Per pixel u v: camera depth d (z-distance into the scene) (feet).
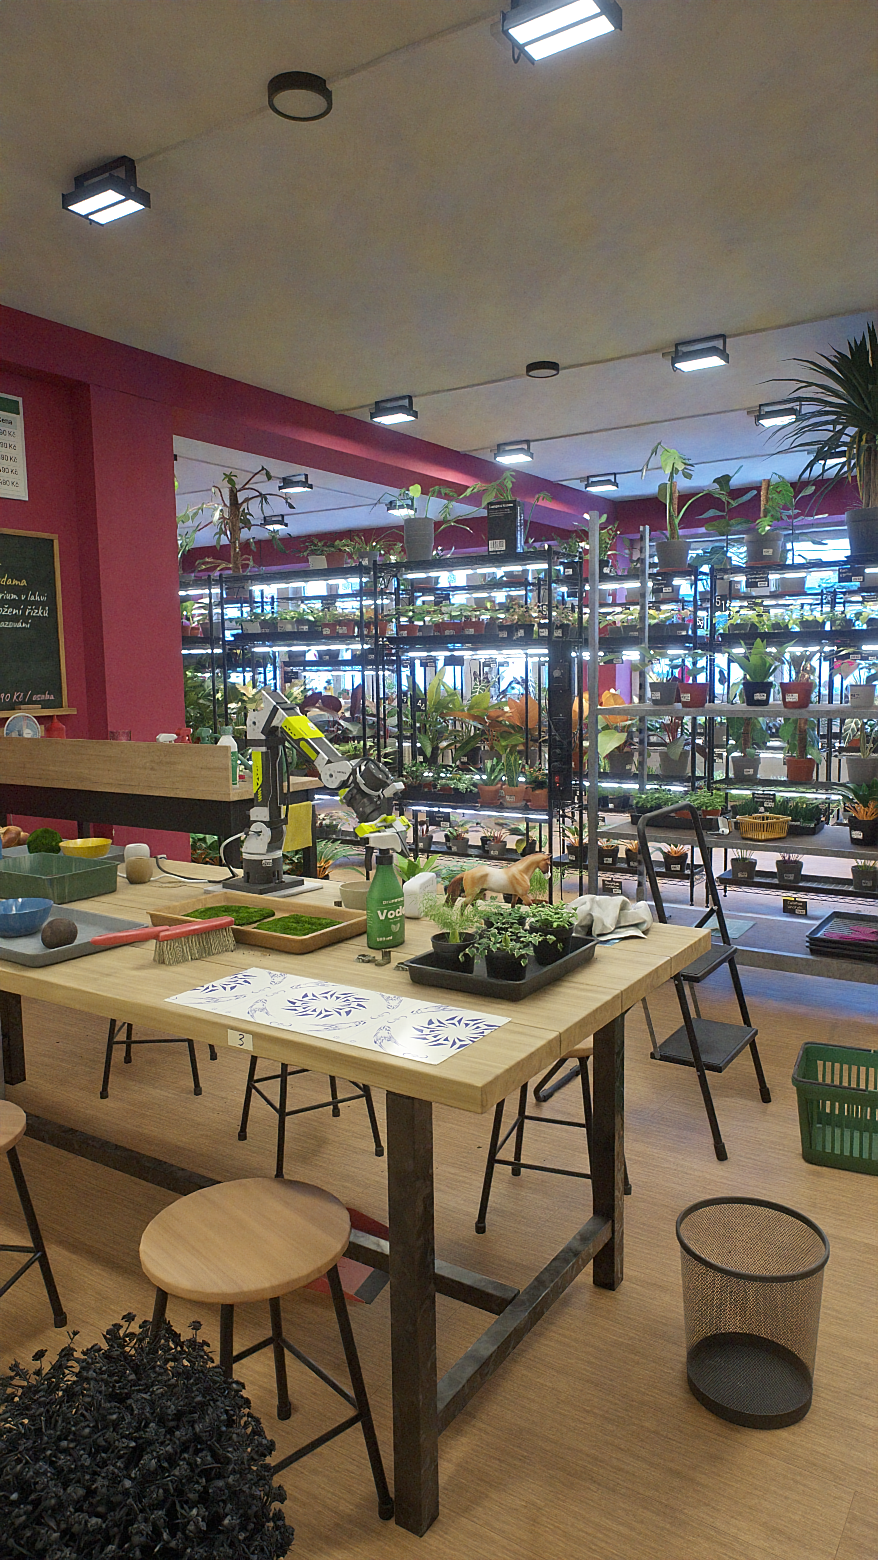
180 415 17.752
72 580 16.192
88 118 9.651
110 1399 3.516
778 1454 5.507
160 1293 5.055
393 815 7.472
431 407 20.414
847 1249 7.412
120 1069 10.970
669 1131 9.319
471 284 13.923
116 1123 9.656
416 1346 4.896
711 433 23.086
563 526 32.421
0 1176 8.675
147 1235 4.966
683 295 14.462
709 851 17.779
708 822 13.546
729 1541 4.969
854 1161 8.502
